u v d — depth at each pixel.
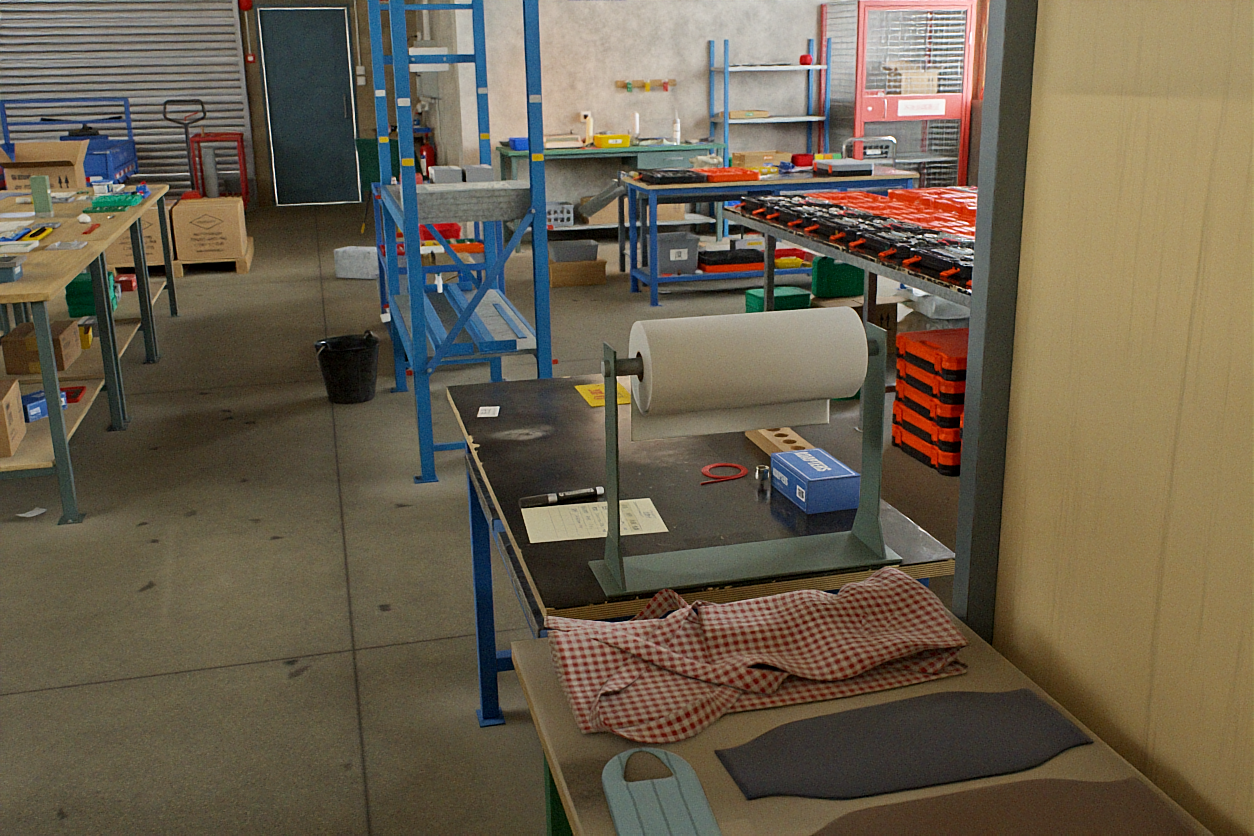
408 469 4.693
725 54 10.118
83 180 9.020
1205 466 1.170
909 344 4.647
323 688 3.062
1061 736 1.288
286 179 13.416
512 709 2.945
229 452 4.937
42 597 3.617
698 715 1.311
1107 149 1.273
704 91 10.582
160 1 12.567
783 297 6.256
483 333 4.657
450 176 5.338
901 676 1.412
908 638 1.418
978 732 1.297
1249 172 1.083
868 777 1.220
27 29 12.332
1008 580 1.537
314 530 4.097
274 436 5.139
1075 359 1.359
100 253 4.955
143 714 2.954
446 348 4.425
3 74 12.373
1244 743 1.151
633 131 10.291
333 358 5.512
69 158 9.054
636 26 10.291
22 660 3.234
